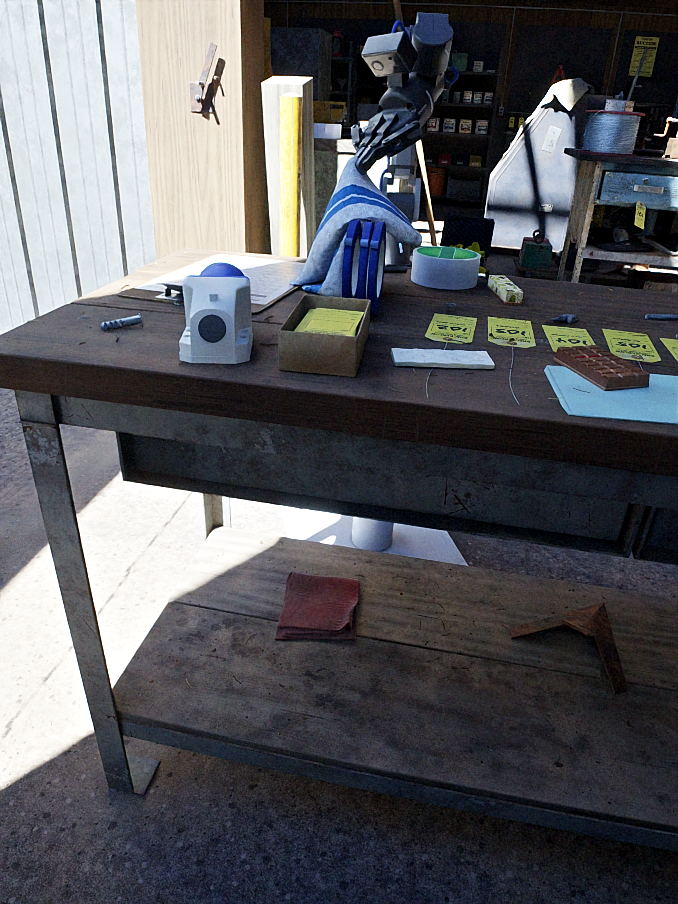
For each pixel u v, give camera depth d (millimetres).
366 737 992
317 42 6081
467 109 8192
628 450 598
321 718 1020
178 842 1042
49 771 1142
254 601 1256
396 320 861
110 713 1008
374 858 1034
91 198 2434
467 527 829
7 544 1723
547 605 1280
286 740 981
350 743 981
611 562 1767
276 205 2256
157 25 2045
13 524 1805
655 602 1298
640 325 897
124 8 2089
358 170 903
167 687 1061
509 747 985
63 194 2433
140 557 1702
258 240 2480
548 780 936
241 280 710
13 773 1134
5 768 1141
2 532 1769
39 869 989
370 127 924
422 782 940
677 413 623
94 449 2212
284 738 984
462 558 1738
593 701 1069
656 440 588
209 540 1425
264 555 1386
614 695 1082
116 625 1477
